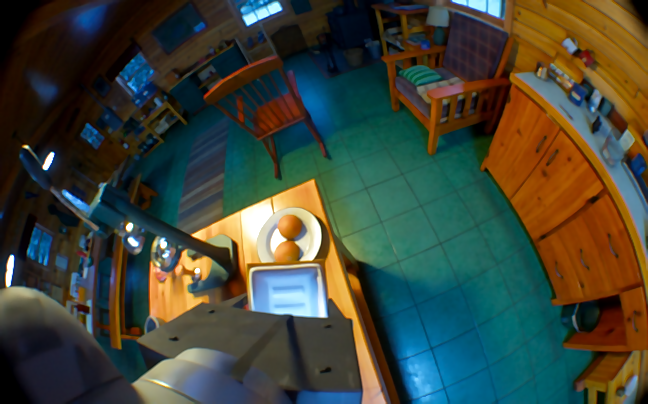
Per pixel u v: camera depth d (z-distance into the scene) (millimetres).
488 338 915
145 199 2766
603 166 338
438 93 1093
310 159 1946
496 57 933
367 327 1008
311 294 249
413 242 1355
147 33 1897
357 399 72
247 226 654
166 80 2765
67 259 1976
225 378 56
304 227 589
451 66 1387
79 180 2757
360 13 2132
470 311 1040
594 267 449
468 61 1177
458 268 1186
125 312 1820
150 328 506
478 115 1320
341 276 504
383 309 1216
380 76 2321
